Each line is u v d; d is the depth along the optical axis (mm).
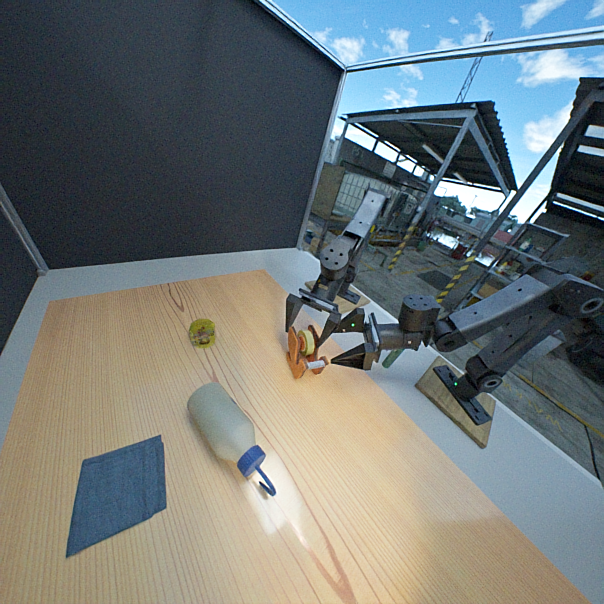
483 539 288
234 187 759
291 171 857
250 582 210
